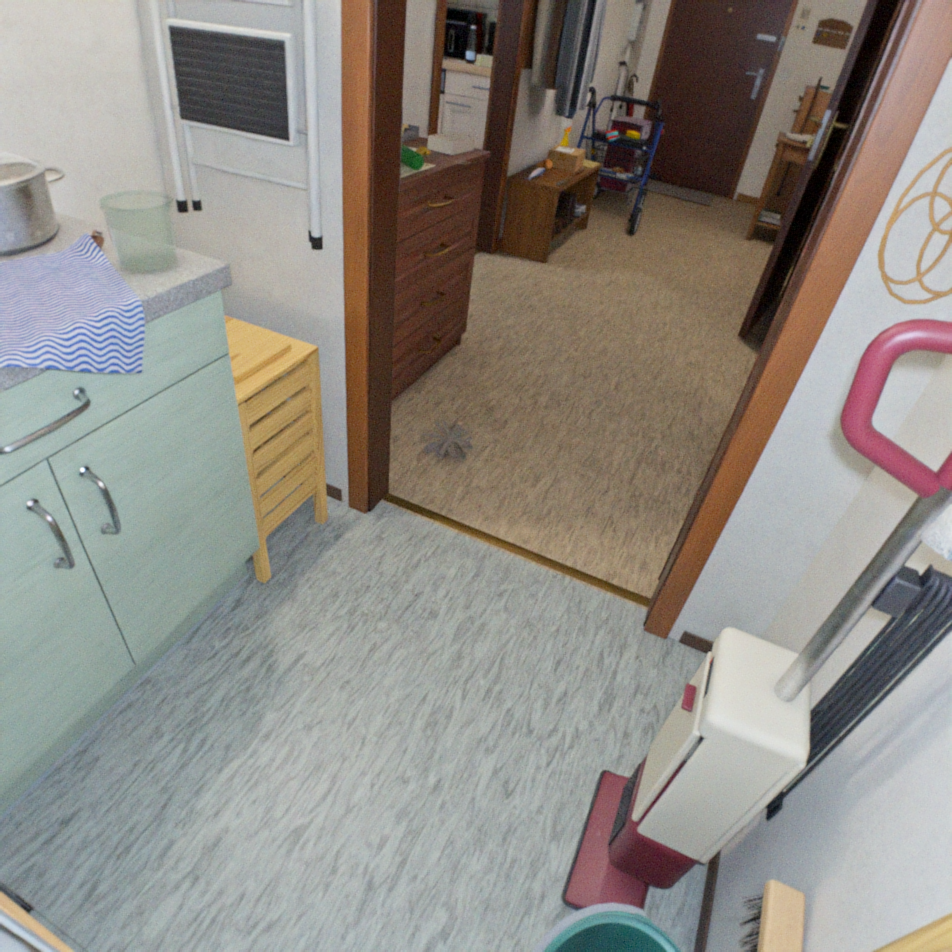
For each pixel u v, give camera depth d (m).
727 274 3.987
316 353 1.468
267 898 1.064
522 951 1.045
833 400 1.118
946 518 0.457
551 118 3.886
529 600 1.673
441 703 1.406
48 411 0.857
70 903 1.013
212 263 1.036
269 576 1.624
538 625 1.611
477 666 1.494
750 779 0.770
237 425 1.267
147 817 1.141
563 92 3.181
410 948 1.031
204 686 1.368
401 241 1.926
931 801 0.605
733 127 5.401
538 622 1.619
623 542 1.892
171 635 1.405
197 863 1.092
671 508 2.046
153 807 1.157
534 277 3.526
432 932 1.053
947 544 0.445
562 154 3.758
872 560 0.624
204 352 1.106
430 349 2.347
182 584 1.278
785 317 1.075
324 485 1.732
